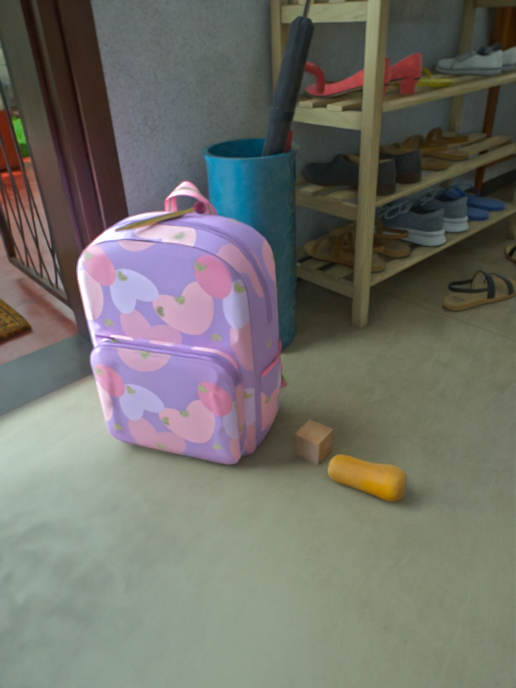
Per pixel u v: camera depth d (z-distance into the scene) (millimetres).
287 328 1292
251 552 835
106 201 1122
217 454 966
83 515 913
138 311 905
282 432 1067
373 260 1406
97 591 791
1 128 2958
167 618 751
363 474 902
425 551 822
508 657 685
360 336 1358
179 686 675
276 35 1222
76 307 1369
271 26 1223
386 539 844
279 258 1184
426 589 769
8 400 1199
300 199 1371
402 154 1319
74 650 719
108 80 1048
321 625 732
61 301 1517
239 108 1275
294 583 787
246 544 848
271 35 1233
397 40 1553
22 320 1487
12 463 1028
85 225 1129
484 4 1625
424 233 1506
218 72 1203
